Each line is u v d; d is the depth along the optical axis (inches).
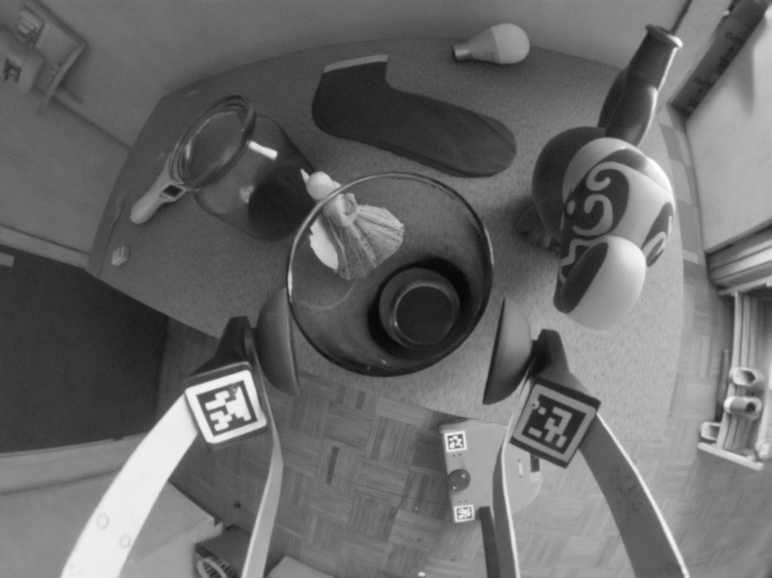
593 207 3.96
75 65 12.73
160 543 25.55
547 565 27.85
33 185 18.42
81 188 26.86
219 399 2.47
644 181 3.27
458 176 11.06
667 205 3.24
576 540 27.85
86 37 9.97
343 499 37.16
